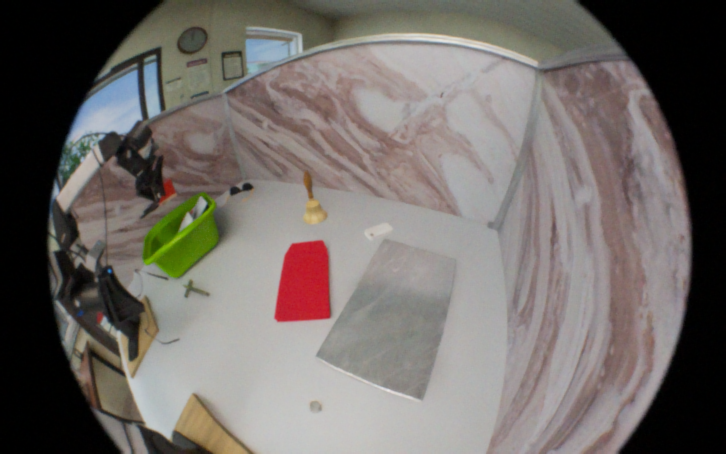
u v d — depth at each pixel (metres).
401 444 0.177
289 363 0.276
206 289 0.374
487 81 0.284
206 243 0.442
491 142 0.394
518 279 0.330
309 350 0.298
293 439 0.175
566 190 0.191
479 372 0.254
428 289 0.375
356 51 0.339
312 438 0.181
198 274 0.408
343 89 0.442
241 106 0.574
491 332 0.308
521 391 0.168
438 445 0.168
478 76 0.286
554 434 0.056
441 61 0.296
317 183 0.741
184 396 0.167
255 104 0.554
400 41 0.285
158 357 0.202
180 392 0.169
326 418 0.210
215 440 0.121
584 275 0.132
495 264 0.438
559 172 0.210
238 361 0.262
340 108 0.491
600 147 0.088
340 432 0.194
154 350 0.209
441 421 0.200
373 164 0.594
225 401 0.196
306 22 1.107
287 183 0.796
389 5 0.985
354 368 0.265
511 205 0.450
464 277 0.412
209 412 0.164
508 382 0.214
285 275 0.402
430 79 0.345
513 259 0.380
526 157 0.353
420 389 0.235
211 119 0.548
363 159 0.595
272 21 0.771
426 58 0.304
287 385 0.246
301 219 0.582
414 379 0.248
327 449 0.169
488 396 0.217
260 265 0.441
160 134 0.333
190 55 0.398
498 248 0.482
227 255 0.466
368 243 0.498
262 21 0.685
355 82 0.416
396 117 0.458
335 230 0.539
